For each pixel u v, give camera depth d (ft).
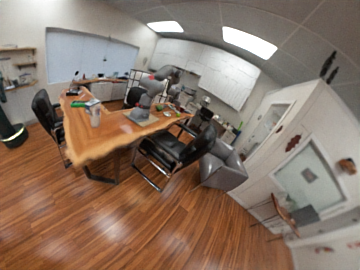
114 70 8.025
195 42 5.808
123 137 2.194
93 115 2.048
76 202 2.301
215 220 3.267
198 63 6.940
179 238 2.458
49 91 3.994
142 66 9.902
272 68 2.610
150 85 2.291
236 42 3.097
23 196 1.083
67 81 4.869
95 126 2.069
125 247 1.798
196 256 1.820
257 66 3.866
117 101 9.506
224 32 2.839
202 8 1.679
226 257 1.618
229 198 4.534
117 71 8.388
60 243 0.965
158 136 4.089
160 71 2.276
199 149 2.517
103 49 5.310
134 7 2.545
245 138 5.974
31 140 2.627
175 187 4.384
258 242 1.868
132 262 1.419
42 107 1.368
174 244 2.230
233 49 4.143
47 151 2.924
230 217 3.438
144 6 2.433
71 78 5.129
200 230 2.813
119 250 1.649
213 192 4.677
